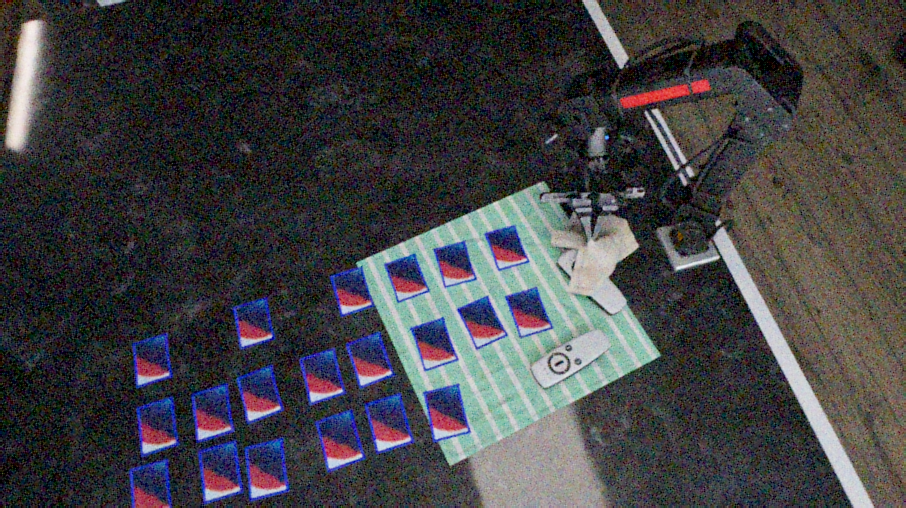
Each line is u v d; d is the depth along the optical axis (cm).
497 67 124.0
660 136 115.3
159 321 99.0
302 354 95.9
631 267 102.0
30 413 92.1
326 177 111.9
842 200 198.2
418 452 88.5
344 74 123.9
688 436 88.8
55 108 121.4
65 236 107.0
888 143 209.1
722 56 67.3
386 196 109.6
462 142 115.1
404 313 98.8
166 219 108.3
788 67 68.4
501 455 88.1
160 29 131.5
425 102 119.9
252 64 125.8
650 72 74.4
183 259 104.3
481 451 88.5
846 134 211.2
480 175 111.4
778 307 180.9
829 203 197.8
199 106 120.7
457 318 98.2
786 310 180.4
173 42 129.5
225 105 120.6
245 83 123.3
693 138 211.3
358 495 85.9
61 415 91.9
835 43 232.2
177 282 102.3
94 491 86.6
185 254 104.8
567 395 92.0
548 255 103.3
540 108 118.6
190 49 128.3
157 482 87.0
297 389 93.3
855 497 84.5
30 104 122.1
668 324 97.1
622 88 76.5
